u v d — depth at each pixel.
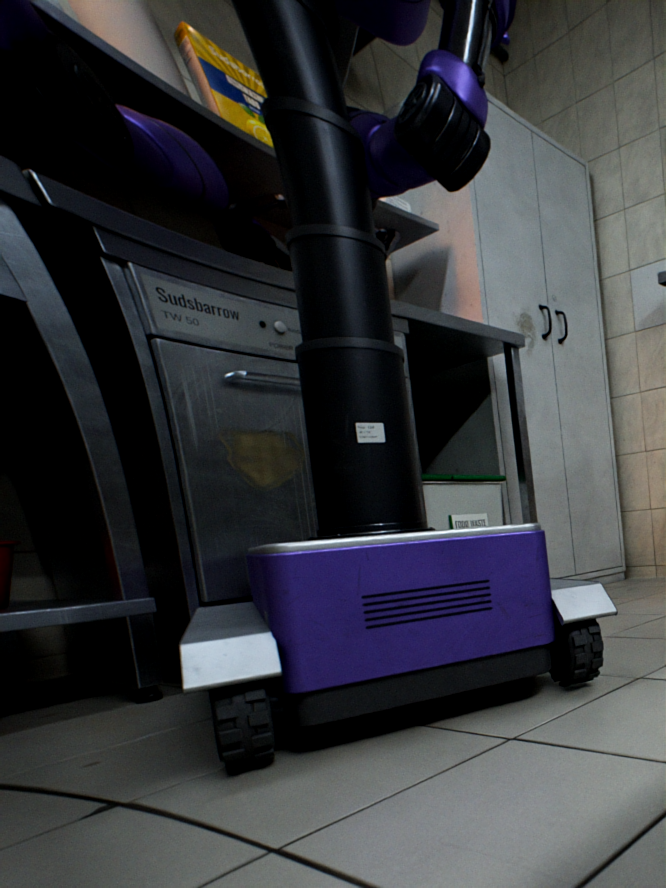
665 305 2.640
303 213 1.023
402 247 2.258
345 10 1.176
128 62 1.544
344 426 1.032
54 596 1.610
